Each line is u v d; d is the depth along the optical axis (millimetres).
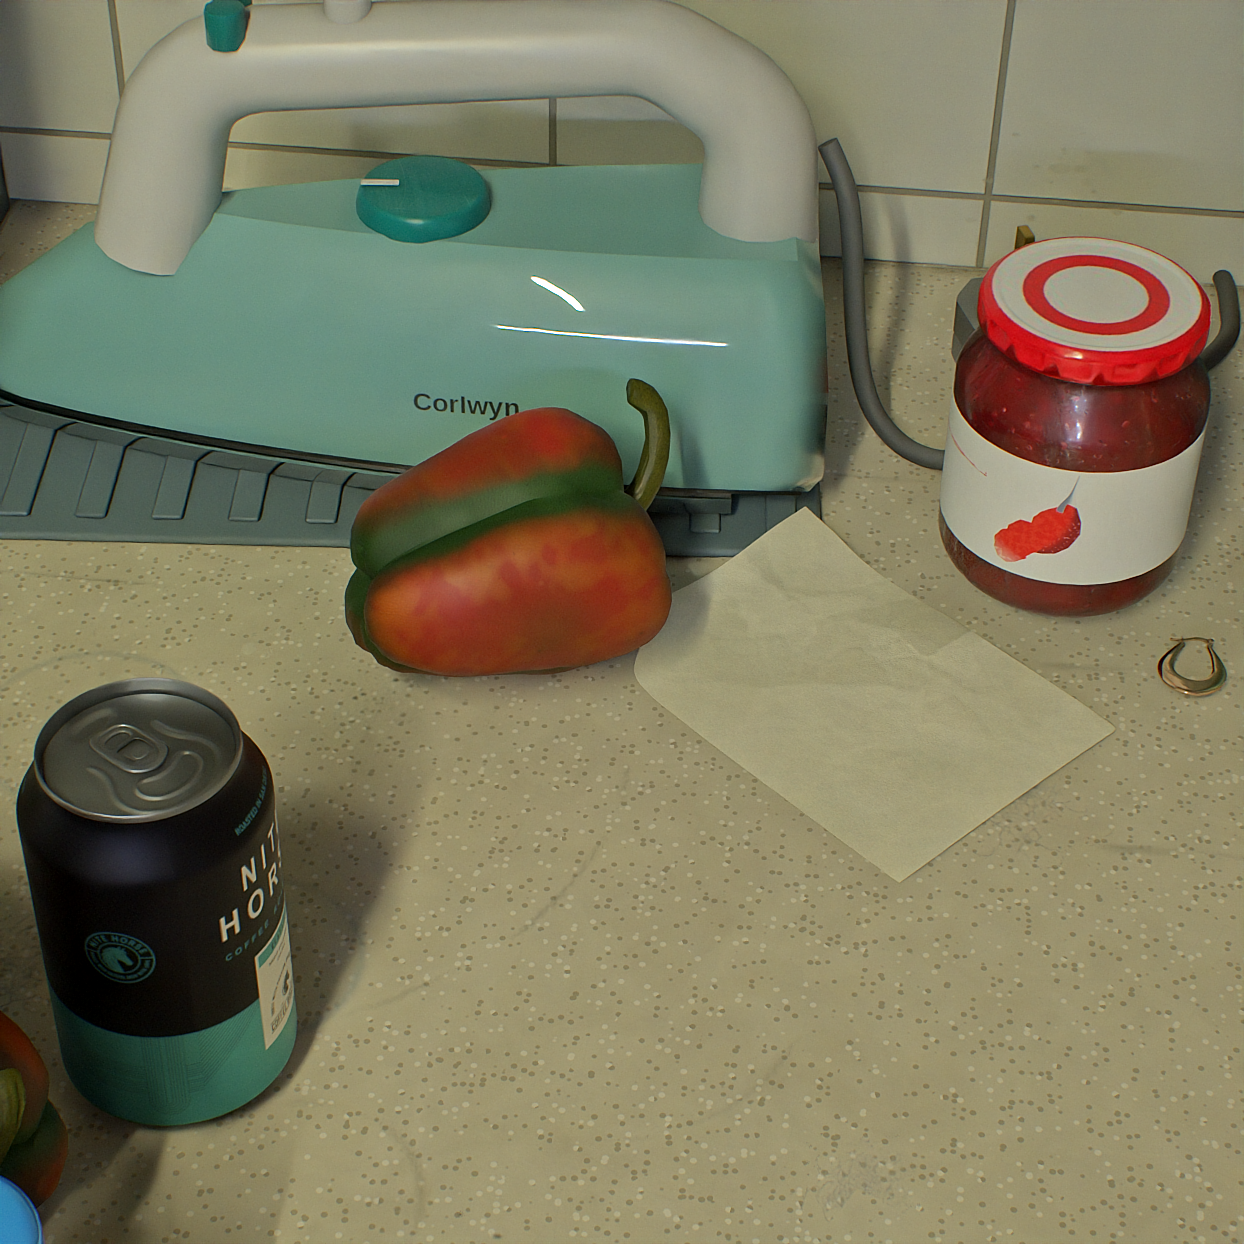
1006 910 688
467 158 922
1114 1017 660
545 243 785
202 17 762
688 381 781
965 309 866
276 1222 607
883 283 922
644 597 715
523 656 712
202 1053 603
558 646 714
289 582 788
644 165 821
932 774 725
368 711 744
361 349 790
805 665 762
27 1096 565
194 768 575
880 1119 633
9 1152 572
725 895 690
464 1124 630
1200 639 769
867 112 894
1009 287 731
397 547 712
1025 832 711
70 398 826
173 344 804
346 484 814
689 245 785
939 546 807
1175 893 694
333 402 800
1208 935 682
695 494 804
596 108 904
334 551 800
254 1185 615
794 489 802
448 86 757
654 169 819
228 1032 603
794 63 885
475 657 709
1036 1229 609
